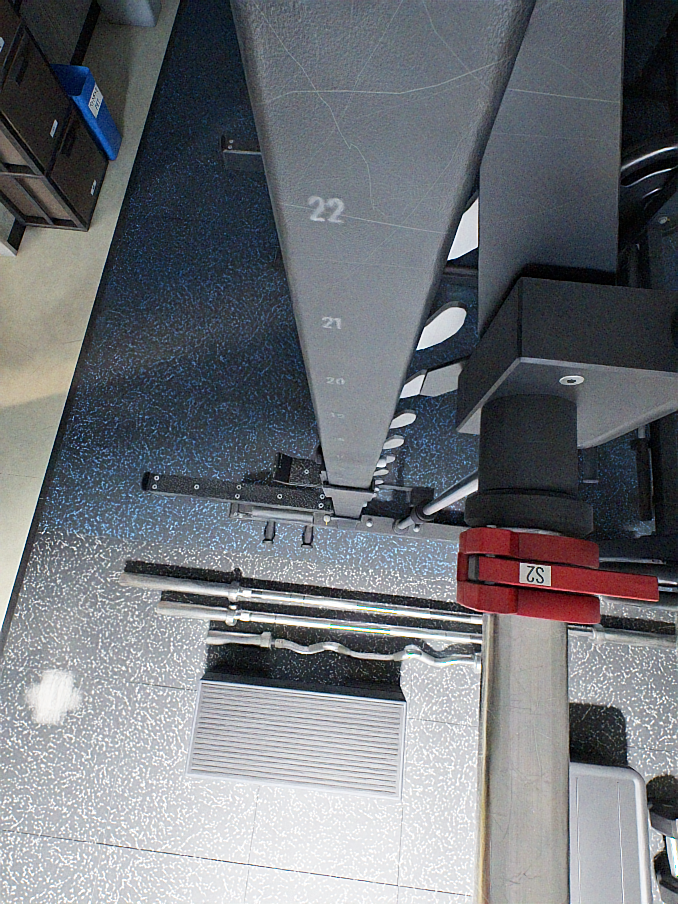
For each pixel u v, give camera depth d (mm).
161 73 2290
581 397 274
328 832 1473
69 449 1799
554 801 229
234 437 1809
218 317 1944
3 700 1573
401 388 282
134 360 1895
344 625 1585
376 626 1588
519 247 241
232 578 1673
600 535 1708
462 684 1581
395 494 1749
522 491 259
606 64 153
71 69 1898
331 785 1333
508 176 199
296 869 1448
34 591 1664
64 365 1890
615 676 1586
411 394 493
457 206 136
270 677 1589
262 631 1627
